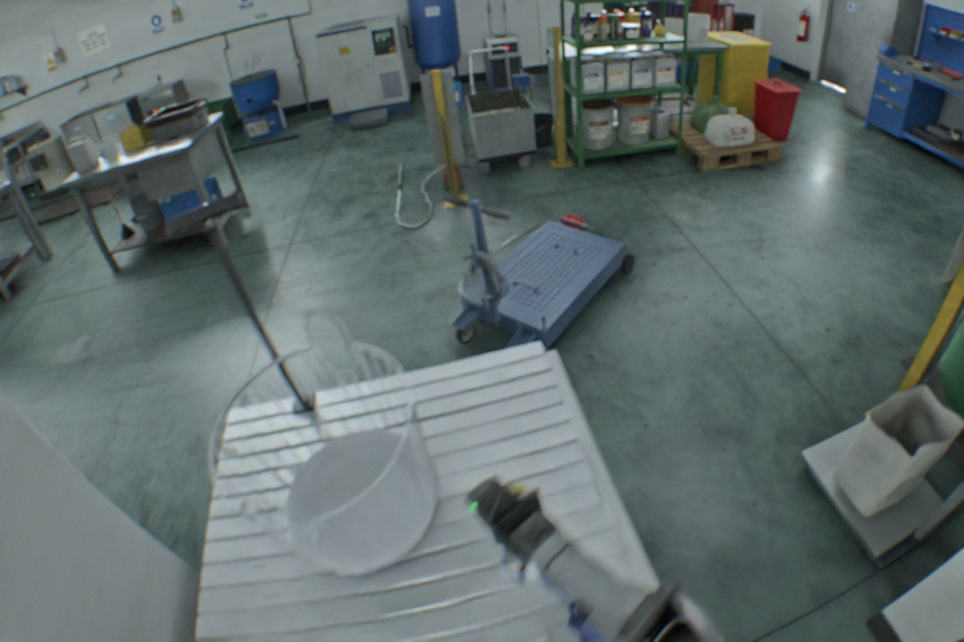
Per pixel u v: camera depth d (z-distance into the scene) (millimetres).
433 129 3273
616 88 3771
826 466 1668
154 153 2567
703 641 438
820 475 1638
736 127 3983
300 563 791
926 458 1300
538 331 2219
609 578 497
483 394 1205
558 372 1275
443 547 862
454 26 5363
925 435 1503
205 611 656
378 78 5180
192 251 3062
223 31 4775
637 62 3714
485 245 2042
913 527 1409
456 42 5478
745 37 4688
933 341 1609
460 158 3459
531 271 2576
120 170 2505
